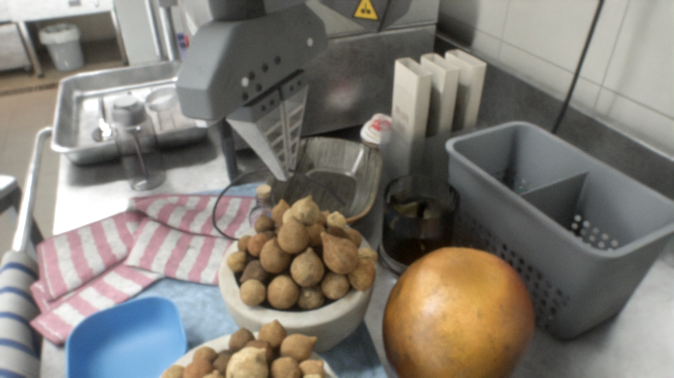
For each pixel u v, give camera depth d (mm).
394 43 765
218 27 301
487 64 777
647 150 553
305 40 361
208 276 533
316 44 375
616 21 575
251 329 416
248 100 320
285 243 405
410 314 386
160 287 534
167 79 1019
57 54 3321
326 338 417
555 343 473
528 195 476
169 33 1103
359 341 473
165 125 857
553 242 430
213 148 792
